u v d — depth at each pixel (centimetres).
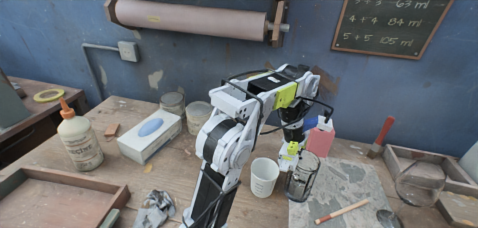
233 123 35.4
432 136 88.2
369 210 66.4
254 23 68.3
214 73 97.6
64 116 63.7
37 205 62.2
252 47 87.1
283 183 73.1
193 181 72.1
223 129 33.8
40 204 62.4
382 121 89.9
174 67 101.1
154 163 77.6
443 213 66.4
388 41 73.8
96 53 108.0
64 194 65.1
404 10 68.4
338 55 80.7
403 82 80.1
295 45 82.6
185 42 93.1
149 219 58.4
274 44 74.8
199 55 94.7
